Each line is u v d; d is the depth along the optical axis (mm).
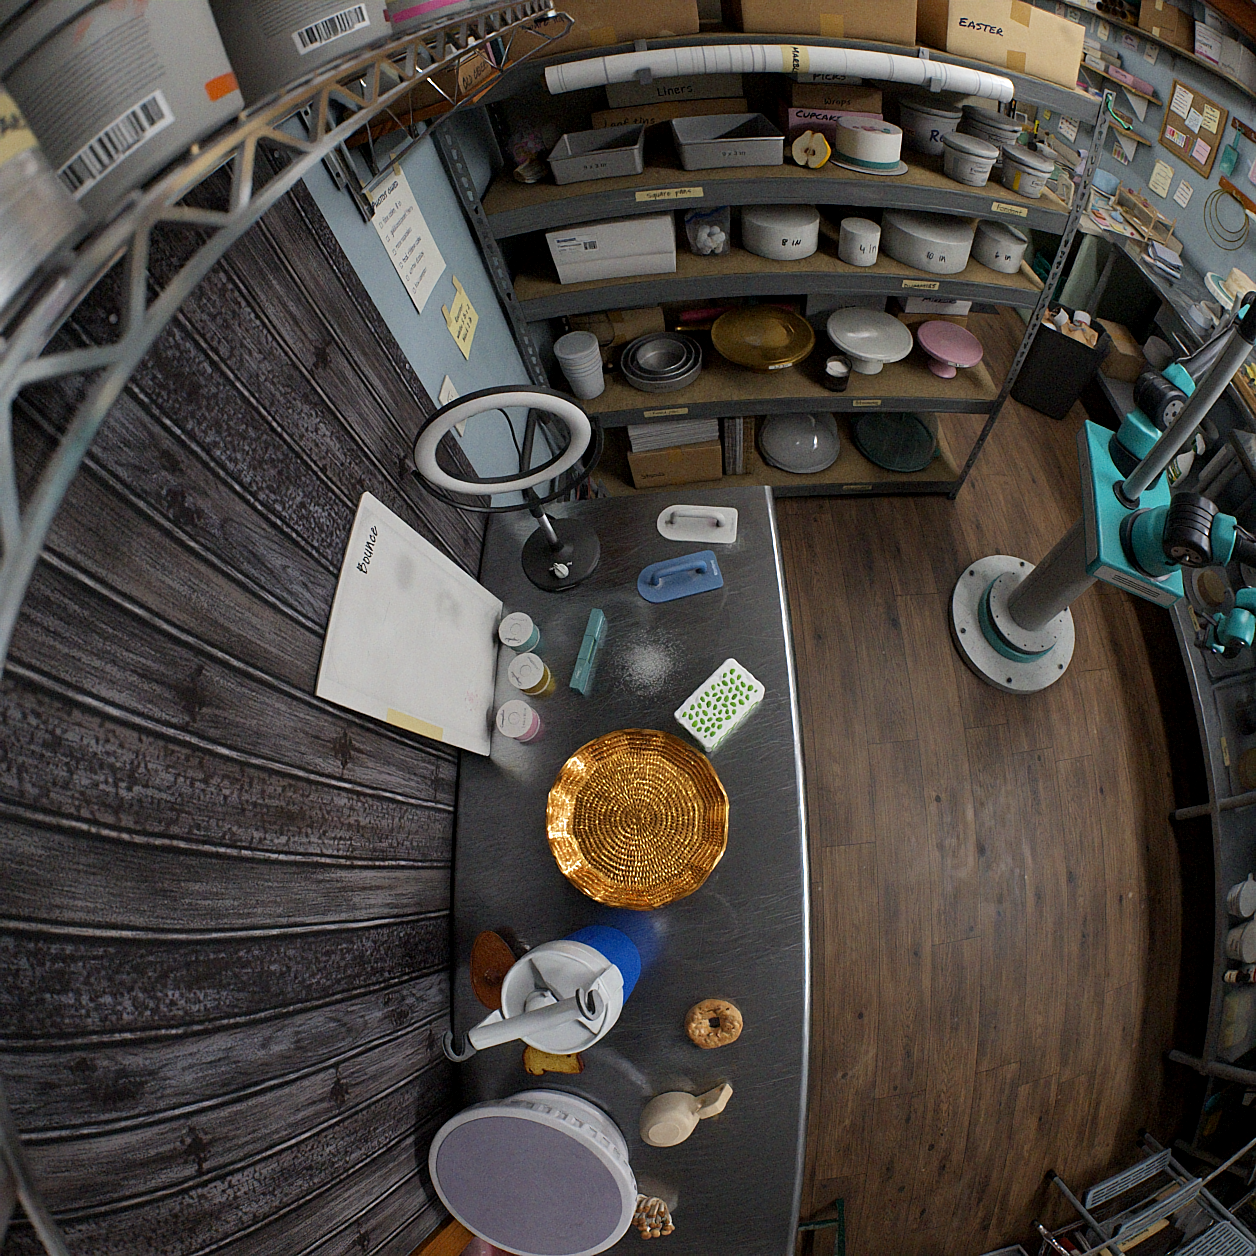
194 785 389
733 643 951
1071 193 1414
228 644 456
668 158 1001
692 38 611
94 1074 172
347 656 644
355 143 539
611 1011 528
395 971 655
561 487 1617
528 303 1238
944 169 869
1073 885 1353
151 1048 244
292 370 536
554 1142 532
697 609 986
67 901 222
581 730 932
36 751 226
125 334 67
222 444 439
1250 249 841
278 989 430
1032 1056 1141
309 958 494
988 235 1015
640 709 931
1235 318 637
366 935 613
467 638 920
